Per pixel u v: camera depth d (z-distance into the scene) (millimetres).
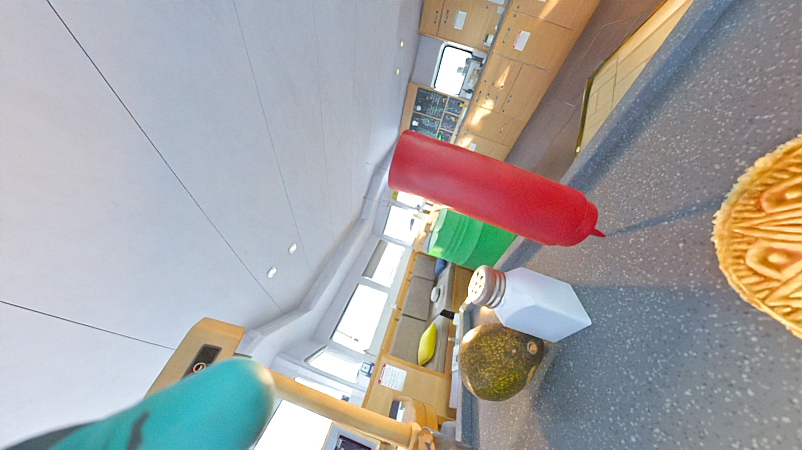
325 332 2359
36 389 447
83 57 381
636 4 1219
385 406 1314
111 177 488
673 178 120
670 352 96
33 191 375
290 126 1093
